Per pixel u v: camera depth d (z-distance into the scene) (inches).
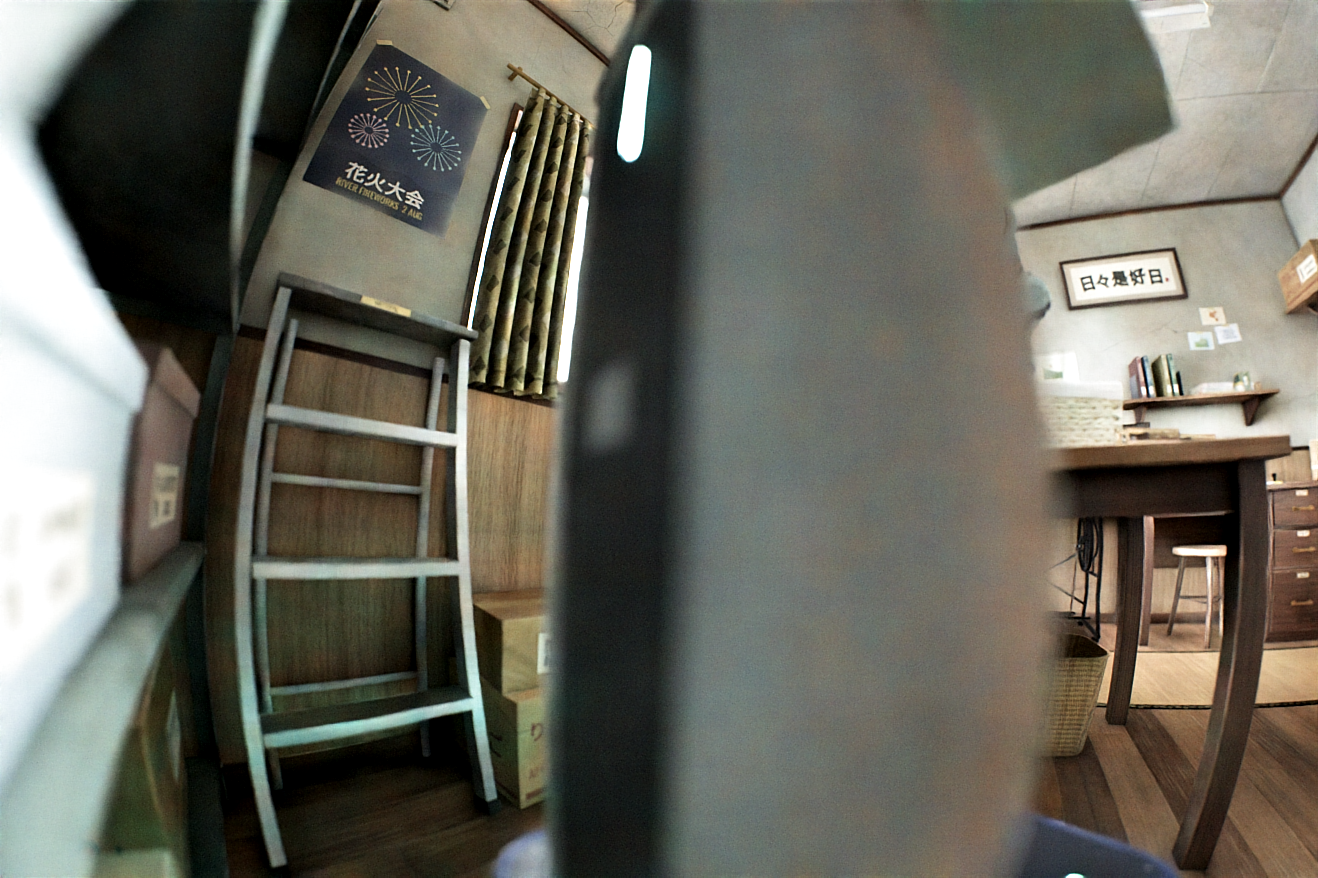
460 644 28.43
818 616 3.16
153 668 12.31
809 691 3.08
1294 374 40.34
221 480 22.43
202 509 20.60
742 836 3.24
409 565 26.01
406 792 25.48
